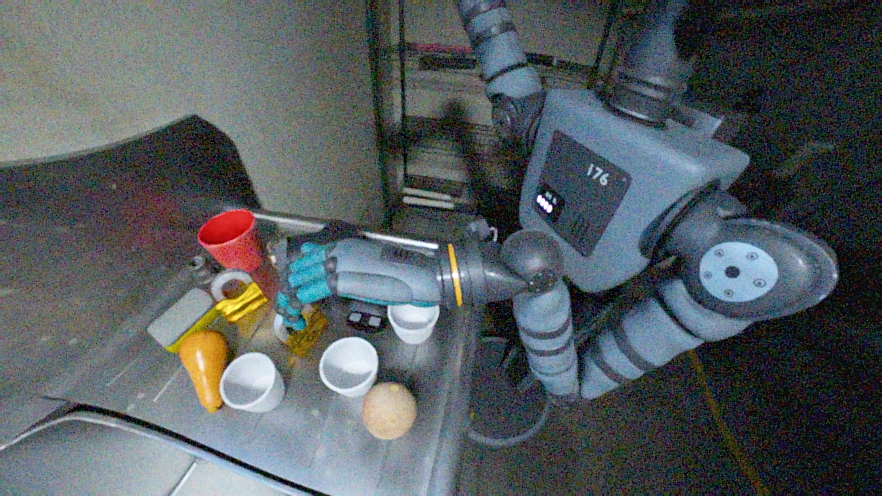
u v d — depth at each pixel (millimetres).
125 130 374
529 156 416
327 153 1032
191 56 442
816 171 1300
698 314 213
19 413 309
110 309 361
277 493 477
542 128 353
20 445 298
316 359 396
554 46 1217
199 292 425
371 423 291
